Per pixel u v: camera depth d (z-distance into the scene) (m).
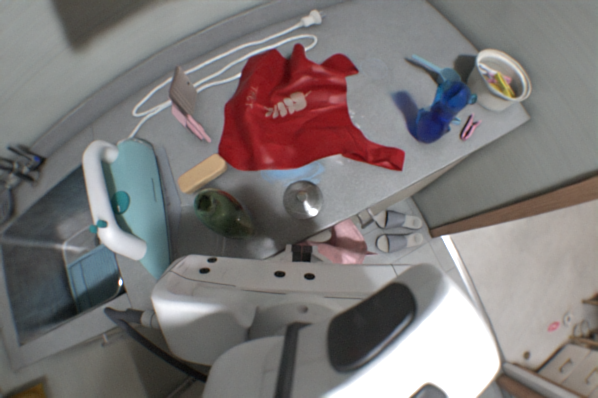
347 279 0.170
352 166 0.434
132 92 0.495
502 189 0.640
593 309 1.059
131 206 0.354
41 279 0.545
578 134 0.345
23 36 0.241
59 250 0.658
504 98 0.384
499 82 0.409
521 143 0.505
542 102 0.396
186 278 0.156
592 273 1.111
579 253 1.148
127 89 0.479
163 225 0.403
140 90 0.502
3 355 0.369
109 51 0.381
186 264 0.172
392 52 0.485
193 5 0.393
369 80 0.471
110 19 0.325
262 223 0.421
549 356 1.035
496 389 1.031
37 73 0.313
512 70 0.409
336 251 0.318
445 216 1.037
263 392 0.063
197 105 0.479
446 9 0.493
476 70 0.410
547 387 0.709
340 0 0.518
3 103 0.304
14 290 0.441
